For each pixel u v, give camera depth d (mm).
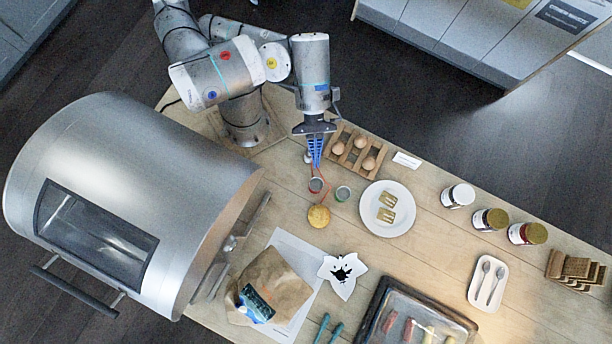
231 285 1037
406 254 1105
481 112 2119
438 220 1139
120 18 2115
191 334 1709
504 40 1787
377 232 1098
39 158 673
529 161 2059
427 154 2027
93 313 1704
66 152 680
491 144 2071
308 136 974
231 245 840
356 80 2117
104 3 2133
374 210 1126
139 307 1723
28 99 1950
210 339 1709
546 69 2227
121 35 2087
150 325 1707
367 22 2214
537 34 1666
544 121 2133
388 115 2073
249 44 762
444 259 1109
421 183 1167
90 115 729
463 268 1106
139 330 1698
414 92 2123
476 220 1112
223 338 1714
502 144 2075
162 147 730
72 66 2017
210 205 680
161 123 796
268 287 1016
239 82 775
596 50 2289
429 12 1859
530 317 1082
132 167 687
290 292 1045
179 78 731
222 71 748
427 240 1120
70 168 673
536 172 2045
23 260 1742
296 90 906
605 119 2165
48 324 1678
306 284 1058
